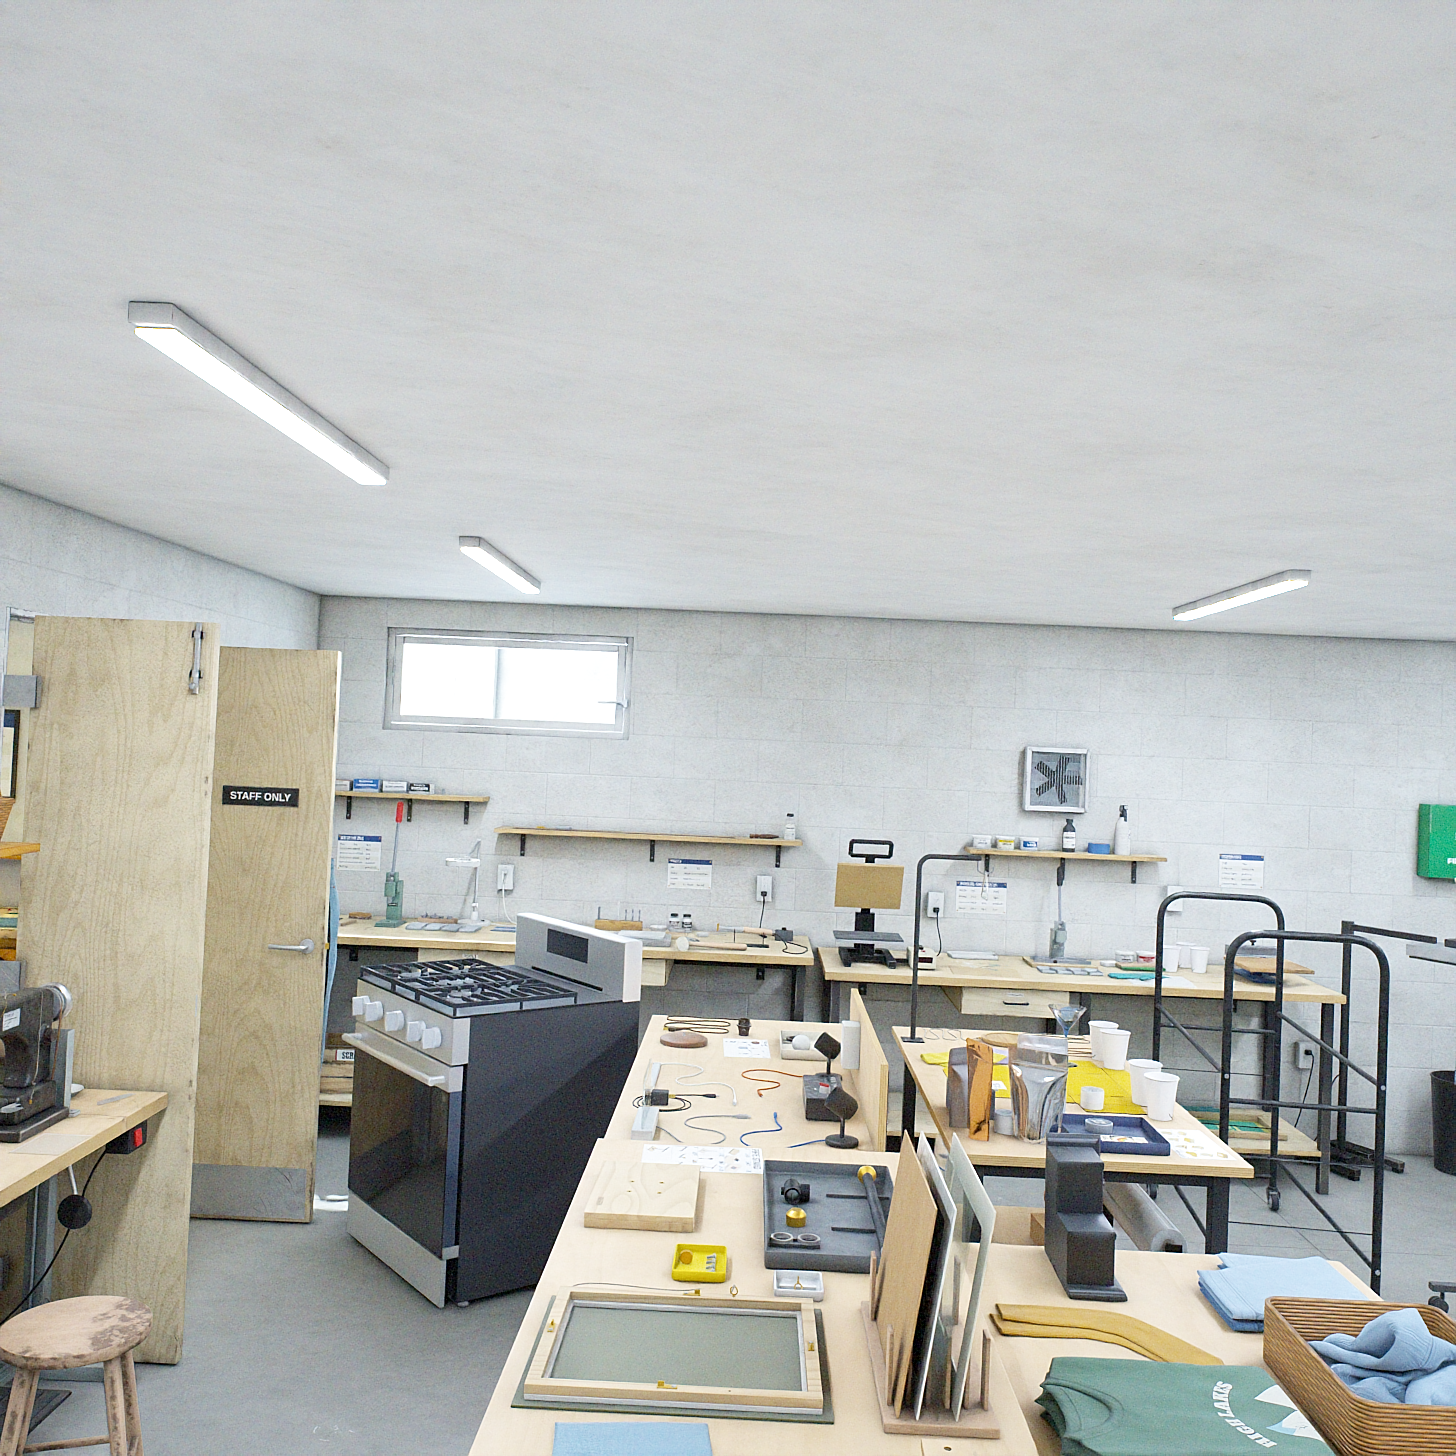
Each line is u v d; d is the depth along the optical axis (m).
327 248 1.773
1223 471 2.876
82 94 1.367
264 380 2.410
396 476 3.331
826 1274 2.225
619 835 6.127
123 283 1.951
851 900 5.938
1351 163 1.399
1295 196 1.485
